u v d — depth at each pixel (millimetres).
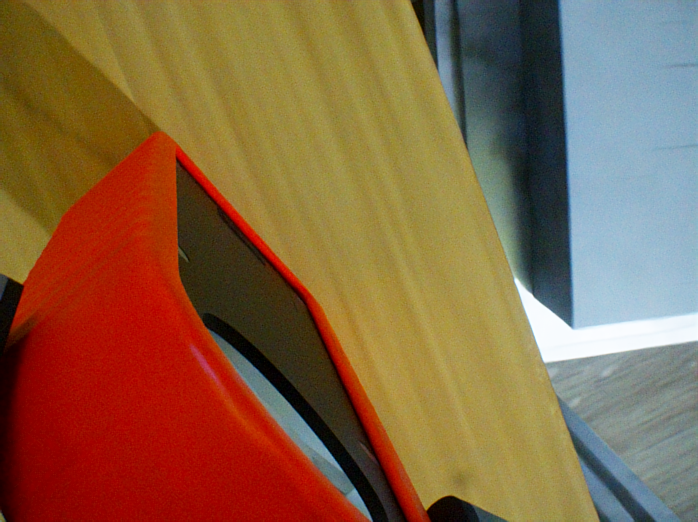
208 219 152
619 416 1169
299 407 109
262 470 75
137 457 77
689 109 839
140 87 177
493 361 197
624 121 832
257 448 75
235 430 76
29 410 82
